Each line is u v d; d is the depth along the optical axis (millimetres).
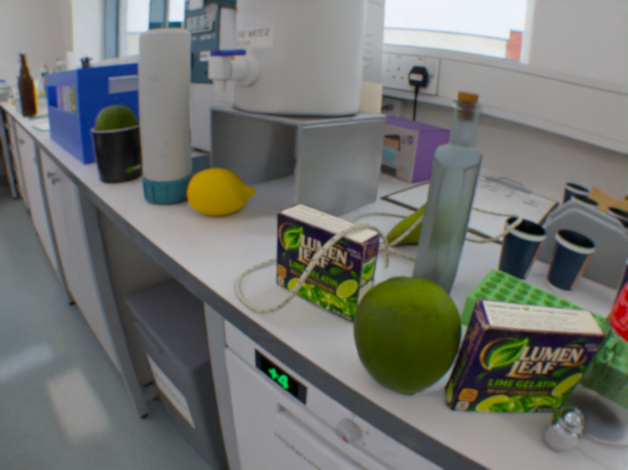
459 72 755
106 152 550
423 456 207
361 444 283
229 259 380
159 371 918
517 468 171
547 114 648
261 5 375
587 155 654
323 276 300
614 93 539
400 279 230
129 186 568
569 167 692
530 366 190
